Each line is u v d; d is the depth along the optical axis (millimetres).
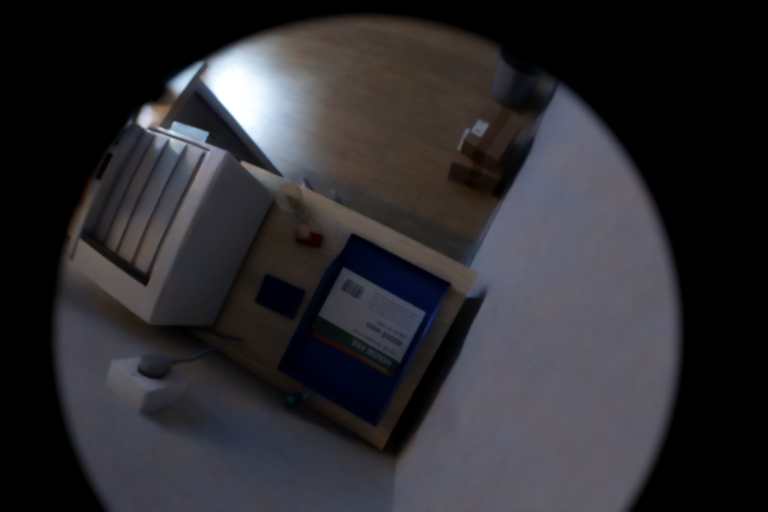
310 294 642
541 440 193
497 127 1003
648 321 142
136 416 339
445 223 1273
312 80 1342
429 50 1256
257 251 657
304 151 1354
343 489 436
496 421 277
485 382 361
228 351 672
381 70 1292
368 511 413
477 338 505
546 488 162
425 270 585
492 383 337
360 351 620
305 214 617
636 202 196
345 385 632
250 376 652
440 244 1278
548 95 1150
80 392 307
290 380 653
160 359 390
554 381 215
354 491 445
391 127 1294
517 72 961
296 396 560
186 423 386
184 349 595
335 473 467
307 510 355
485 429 291
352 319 621
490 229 1110
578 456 151
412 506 371
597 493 123
